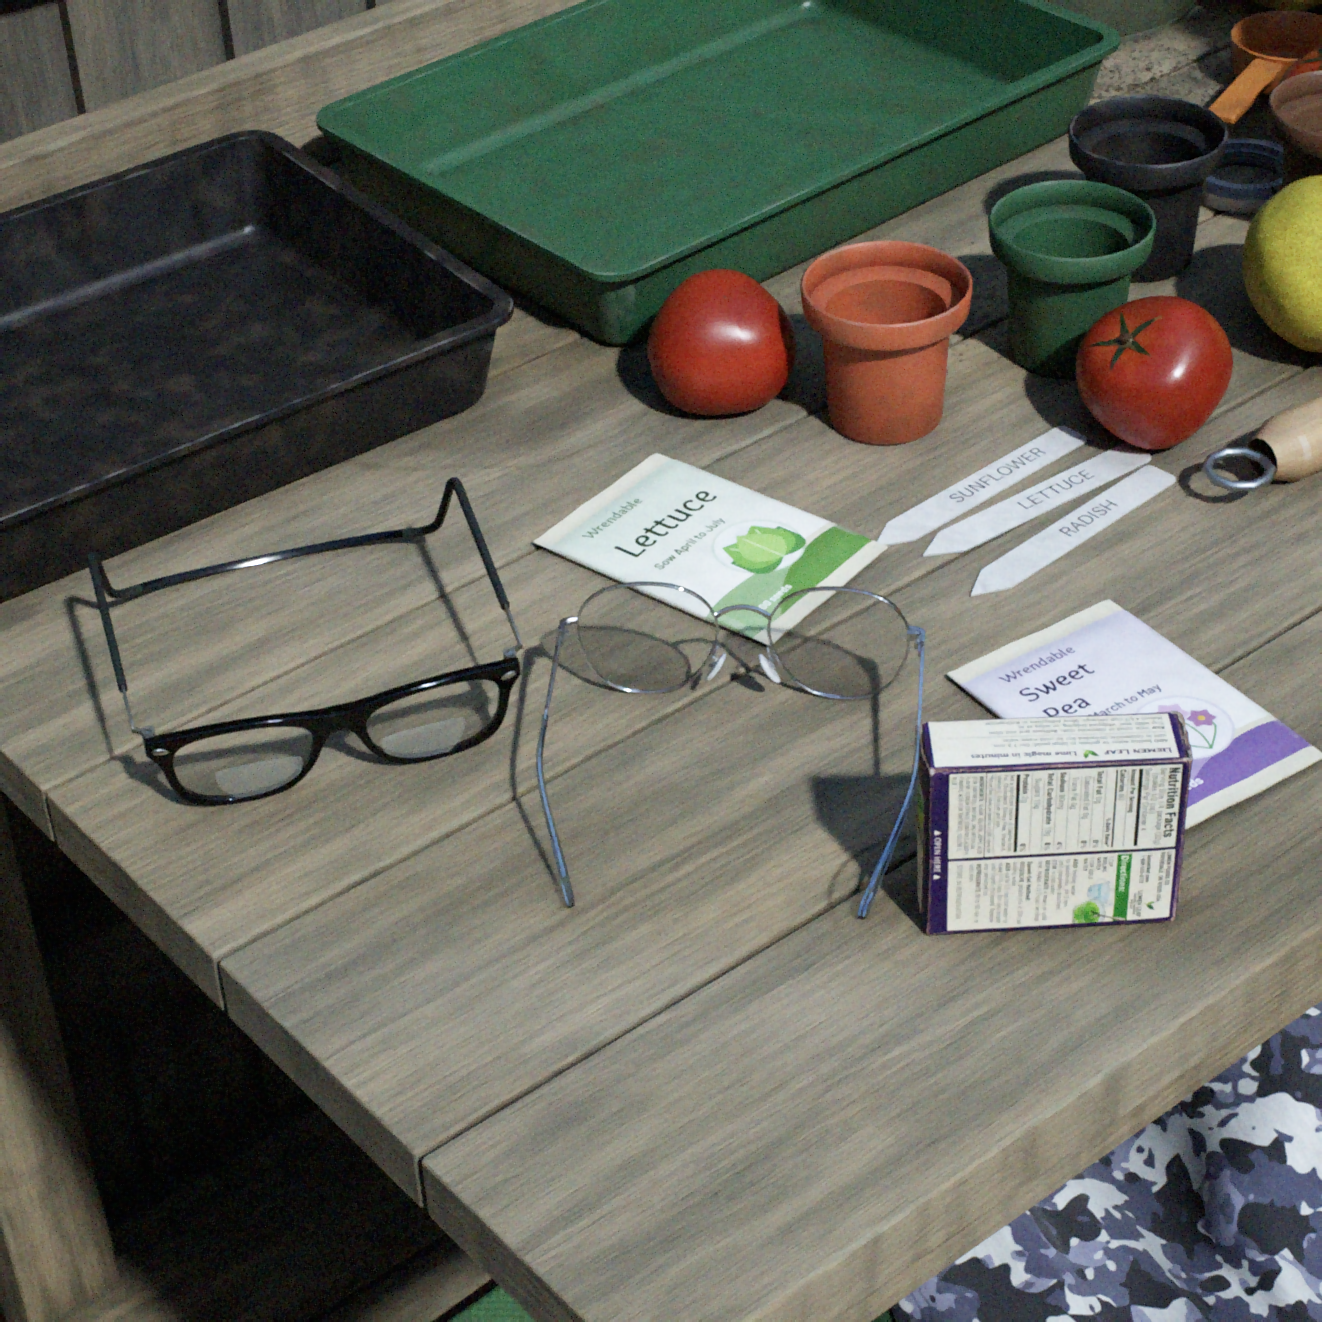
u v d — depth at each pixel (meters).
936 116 1.424
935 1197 0.859
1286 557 1.113
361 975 0.945
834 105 1.439
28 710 1.069
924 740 0.919
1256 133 1.401
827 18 1.521
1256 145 1.368
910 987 0.929
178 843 1.004
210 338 1.279
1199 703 1.032
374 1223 1.644
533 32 1.418
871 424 1.181
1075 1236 1.569
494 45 1.405
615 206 1.362
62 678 1.085
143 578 1.136
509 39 1.410
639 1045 0.913
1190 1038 0.920
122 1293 1.610
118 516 1.131
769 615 1.036
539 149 1.414
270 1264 1.623
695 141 1.413
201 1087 1.789
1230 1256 1.571
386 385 1.180
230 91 1.357
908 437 1.186
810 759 1.026
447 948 0.954
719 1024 0.919
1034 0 1.419
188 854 0.999
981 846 0.923
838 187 1.294
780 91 1.454
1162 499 1.149
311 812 1.014
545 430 1.211
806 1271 0.835
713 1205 0.858
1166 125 1.294
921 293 1.192
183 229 1.335
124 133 1.329
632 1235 0.849
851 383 1.172
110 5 1.381
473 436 1.209
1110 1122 0.911
